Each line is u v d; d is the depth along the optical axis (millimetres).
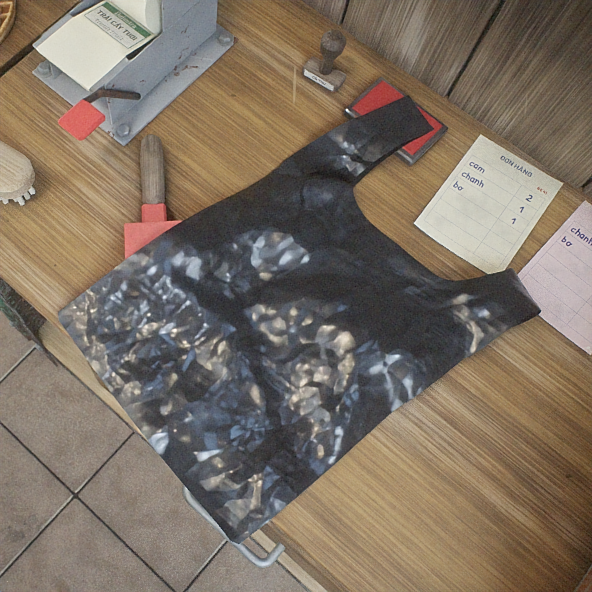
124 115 761
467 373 670
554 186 736
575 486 635
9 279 701
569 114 674
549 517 626
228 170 743
